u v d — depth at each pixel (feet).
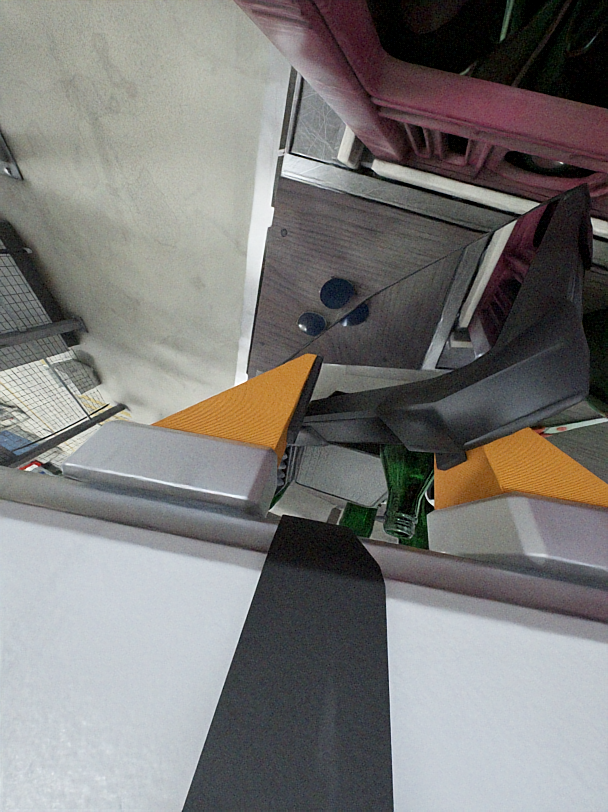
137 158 2.701
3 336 4.377
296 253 1.119
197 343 4.556
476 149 0.584
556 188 0.656
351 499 1.962
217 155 2.453
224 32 1.894
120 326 4.939
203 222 2.962
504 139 0.435
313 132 0.841
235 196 2.658
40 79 2.477
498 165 0.630
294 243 1.092
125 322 4.797
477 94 0.364
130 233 3.383
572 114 0.351
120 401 7.641
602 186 0.562
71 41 2.206
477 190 0.717
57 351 5.570
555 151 0.426
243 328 3.942
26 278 4.479
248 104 2.129
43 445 6.276
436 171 0.766
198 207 2.859
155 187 2.855
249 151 2.352
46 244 4.019
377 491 1.725
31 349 5.123
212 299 3.732
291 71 1.933
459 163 0.693
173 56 2.070
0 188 3.541
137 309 4.424
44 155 3.004
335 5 0.251
